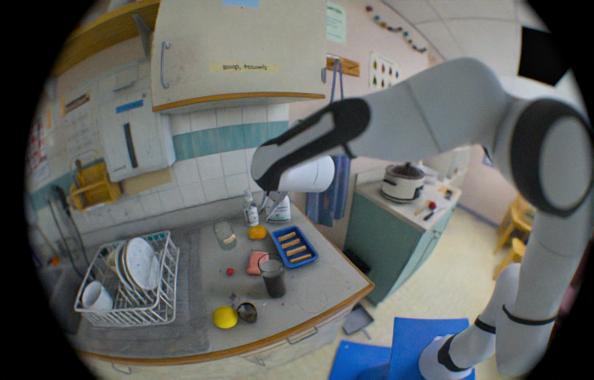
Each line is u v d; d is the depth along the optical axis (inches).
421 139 5.95
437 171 48.84
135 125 12.70
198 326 11.06
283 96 14.72
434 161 52.37
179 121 19.16
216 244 22.94
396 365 10.30
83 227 11.59
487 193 74.59
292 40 12.26
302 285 17.88
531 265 2.91
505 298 4.80
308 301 15.91
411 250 31.23
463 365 4.85
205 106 15.71
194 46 8.44
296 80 14.50
